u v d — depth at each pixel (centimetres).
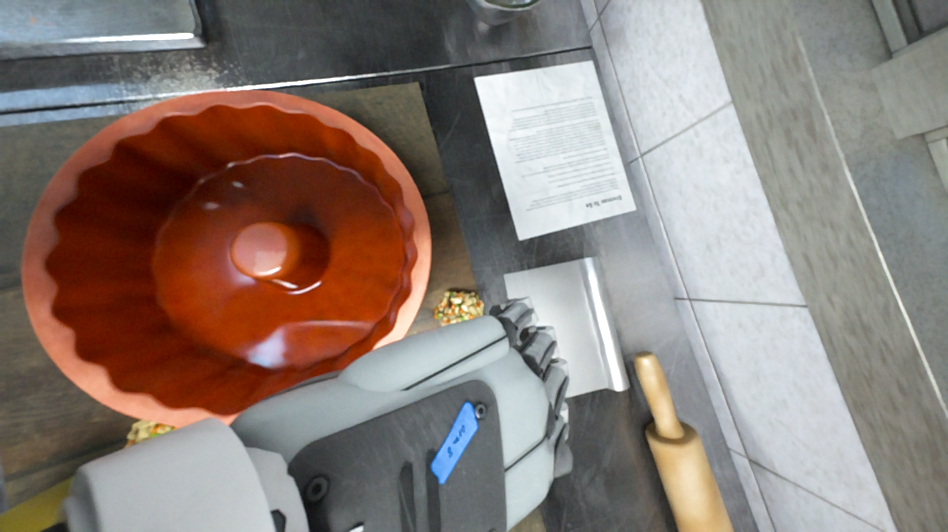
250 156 28.5
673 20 31.9
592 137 38.4
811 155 24.5
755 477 37.3
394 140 33.1
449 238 33.0
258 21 32.2
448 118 35.0
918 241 23.3
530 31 38.5
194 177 27.2
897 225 23.1
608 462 33.8
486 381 6.9
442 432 5.7
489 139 35.7
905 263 22.8
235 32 31.6
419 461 5.3
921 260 23.2
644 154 39.3
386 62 34.3
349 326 28.6
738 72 27.5
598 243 36.9
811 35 23.8
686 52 31.4
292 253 23.4
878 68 24.2
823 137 23.6
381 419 5.4
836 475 29.3
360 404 5.6
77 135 27.7
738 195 30.1
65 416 25.4
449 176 34.2
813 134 24.1
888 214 23.1
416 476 5.2
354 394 5.7
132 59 29.6
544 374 10.2
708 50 29.5
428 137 33.9
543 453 7.6
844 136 23.2
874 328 23.9
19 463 24.6
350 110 32.5
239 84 31.1
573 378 33.6
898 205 23.4
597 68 39.8
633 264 37.5
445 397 6.2
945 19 66.5
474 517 5.9
